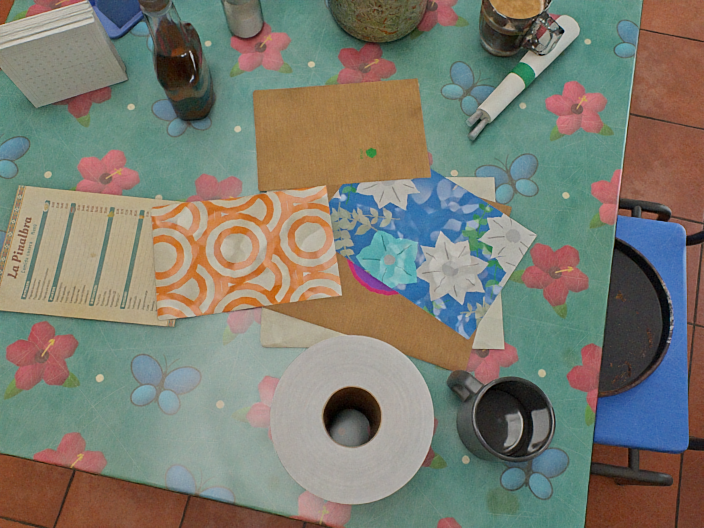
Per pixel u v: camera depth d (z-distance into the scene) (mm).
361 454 495
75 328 752
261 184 800
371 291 765
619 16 877
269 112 830
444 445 720
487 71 852
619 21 875
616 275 1044
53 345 746
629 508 1413
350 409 729
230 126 826
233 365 742
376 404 524
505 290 770
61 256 774
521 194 804
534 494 707
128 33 861
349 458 494
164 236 779
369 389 508
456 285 767
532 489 708
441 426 725
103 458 712
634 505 1415
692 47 1734
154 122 826
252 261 773
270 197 796
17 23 731
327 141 820
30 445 715
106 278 767
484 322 757
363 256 775
